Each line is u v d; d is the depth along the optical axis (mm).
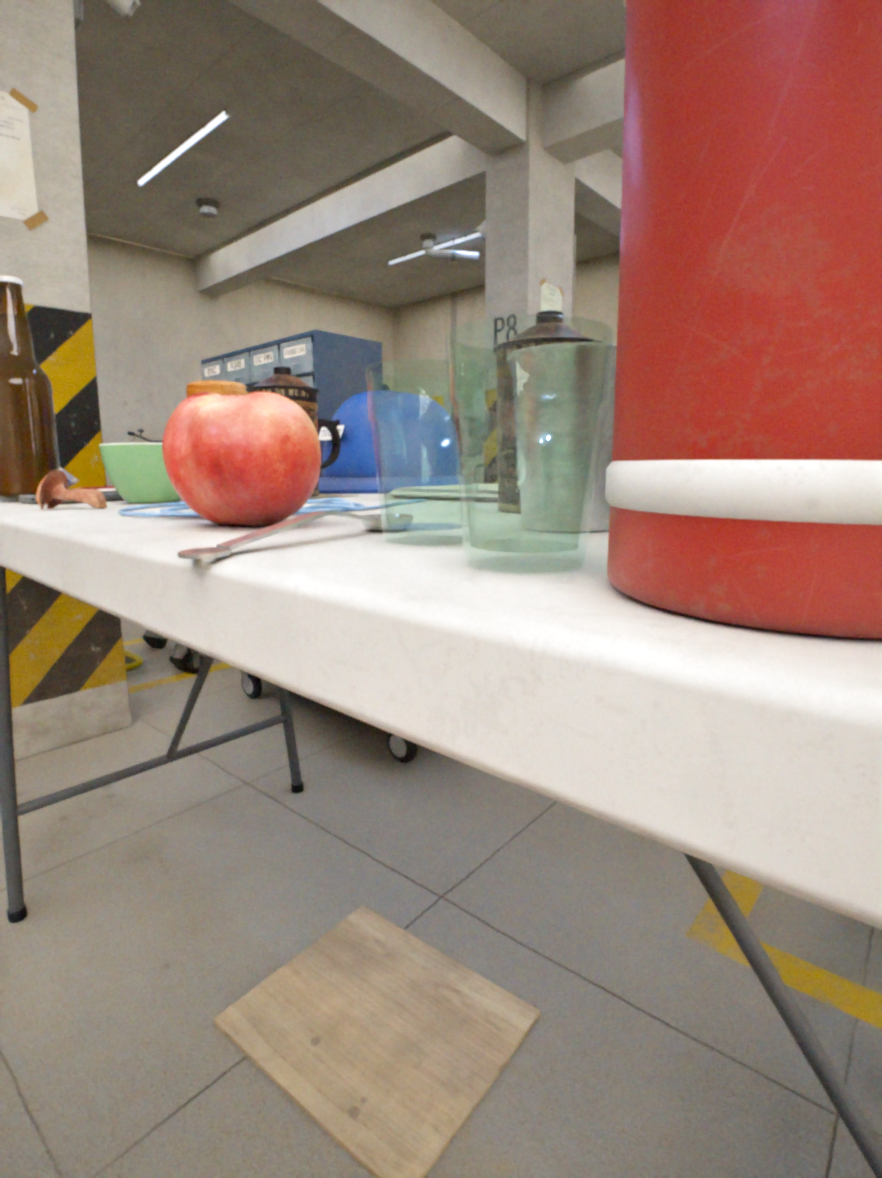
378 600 166
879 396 107
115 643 1747
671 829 116
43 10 1395
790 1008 438
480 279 6109
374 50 2241
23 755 1594
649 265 135
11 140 1393
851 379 108
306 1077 737
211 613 231
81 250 1546
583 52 2663
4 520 444
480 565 213
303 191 4091
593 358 293
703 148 118
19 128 1401
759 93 108
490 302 3200
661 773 115
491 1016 827
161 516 425
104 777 1101
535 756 135
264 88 2922
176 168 3716
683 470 129
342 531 329
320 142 3454
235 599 216
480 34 2552
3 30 1343
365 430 830
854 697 93
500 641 138
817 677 99
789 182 108
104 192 4008
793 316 111
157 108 3059
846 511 111
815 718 96
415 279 6105
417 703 159
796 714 98
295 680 197
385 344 7204
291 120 3217
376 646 167
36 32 1393
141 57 2648
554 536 303
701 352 124
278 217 4476
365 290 6477
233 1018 821
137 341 5105
